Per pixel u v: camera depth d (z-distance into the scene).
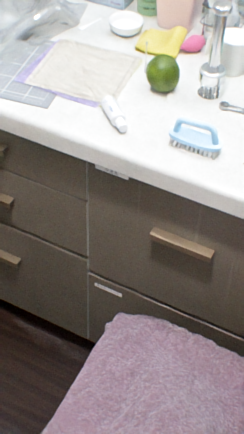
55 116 1.245
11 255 1.625
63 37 1.456
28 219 1.495
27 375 1.721
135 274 1.435
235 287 1.304
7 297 1.781
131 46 1.438
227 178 1.134
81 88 1.309
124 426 1.133
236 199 1.109
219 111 1.275
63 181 1.348
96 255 1.459
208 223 1.223
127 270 1.440
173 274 1.371
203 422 1.130
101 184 1.297
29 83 1.310
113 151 1.181
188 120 1.153
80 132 1.213
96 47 1.421
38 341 1.798
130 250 1.389
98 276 1.515
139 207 1.287
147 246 1.353
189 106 1.284
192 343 1.264
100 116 1.250
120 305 1.542
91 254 1.466
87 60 1.382
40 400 1.671
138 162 1.165
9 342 1.792
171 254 1.333
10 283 1.724
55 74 1.336
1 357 1.758
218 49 1.232
